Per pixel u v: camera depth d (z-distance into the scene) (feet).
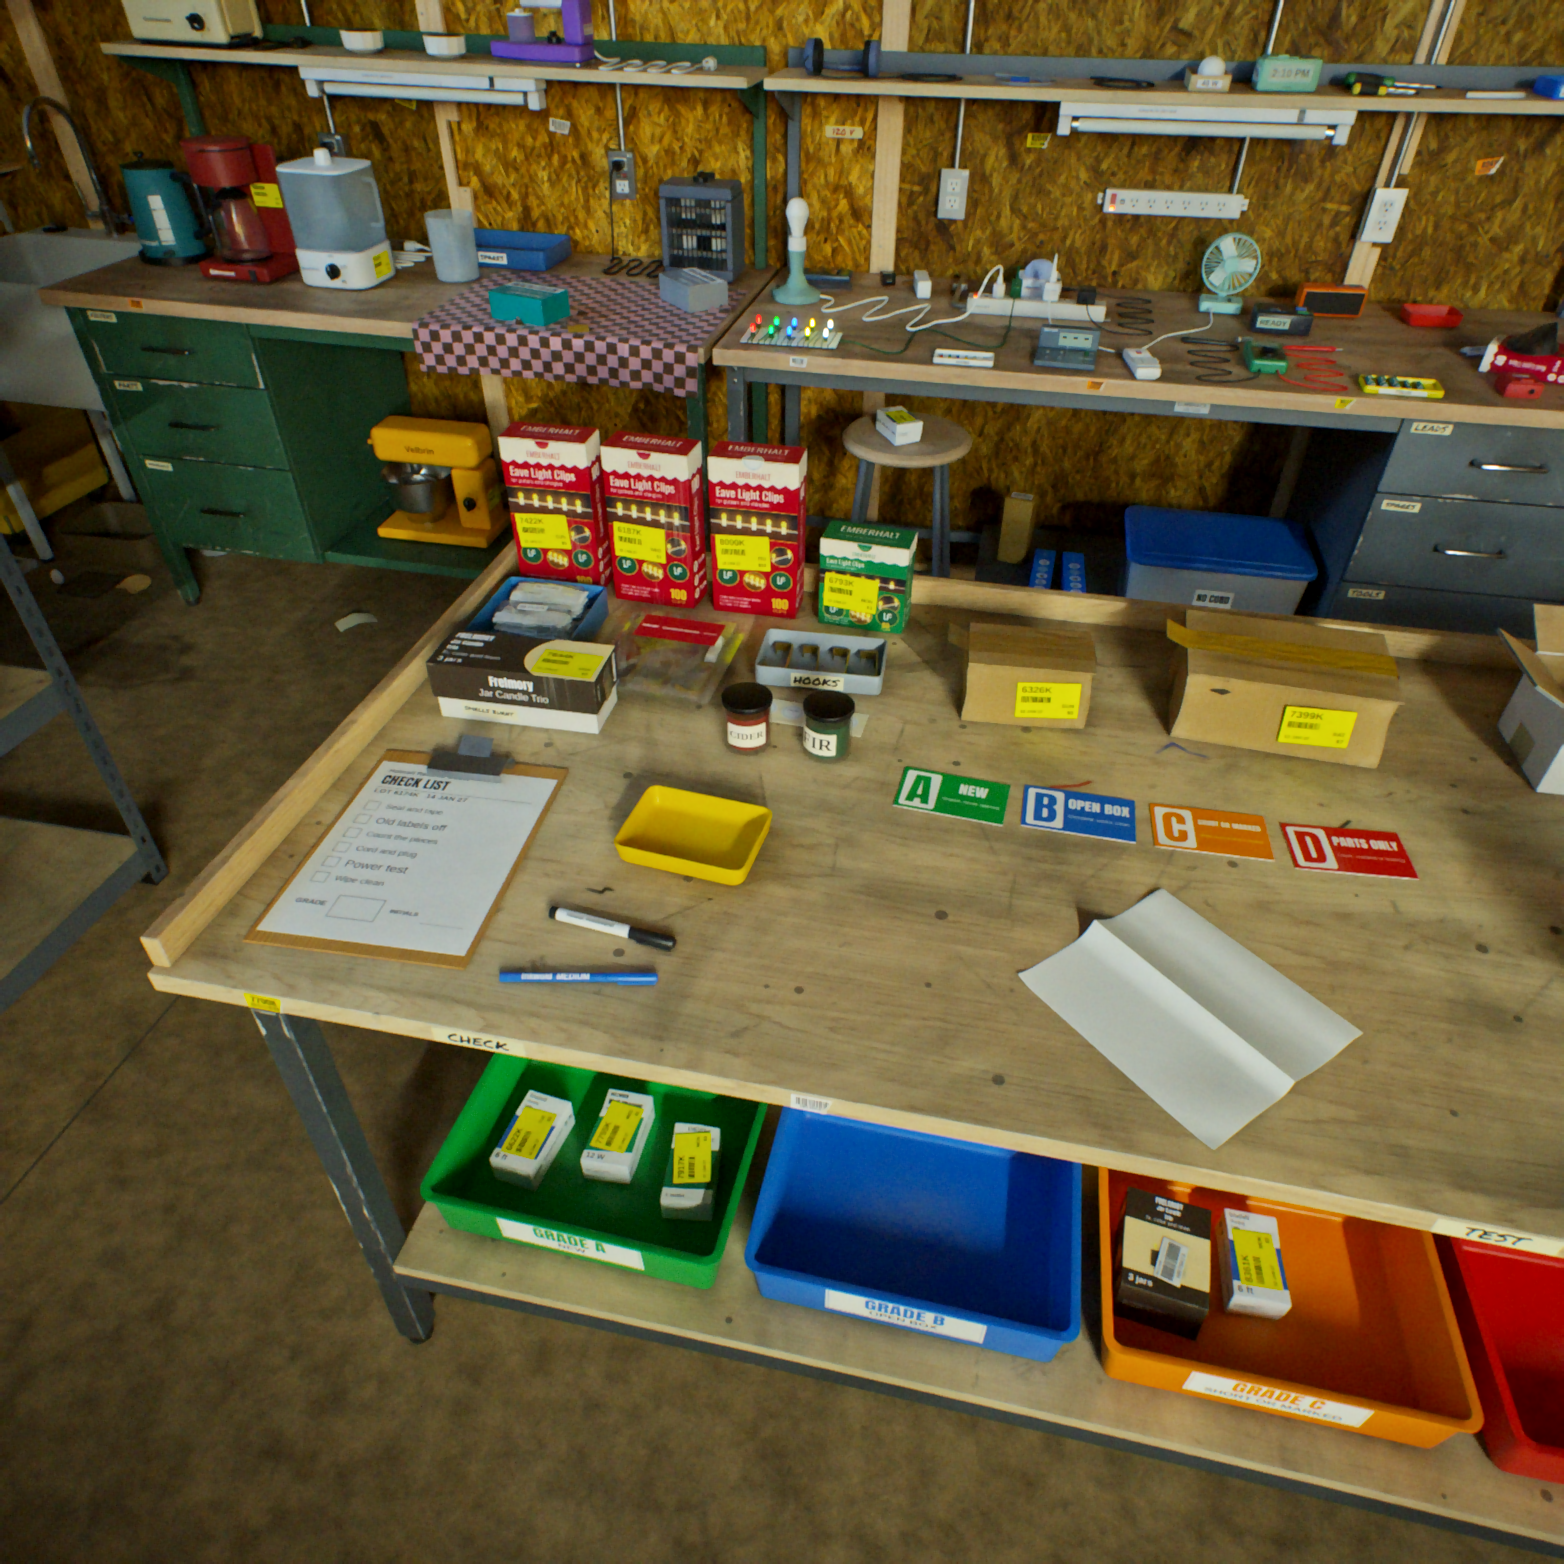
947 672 4.818
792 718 4.512
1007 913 3.648
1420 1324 4.478
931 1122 3.034
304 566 11.447
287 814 3.883
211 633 10.364
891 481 11.016
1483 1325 4.301
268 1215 5.767
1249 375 7.621
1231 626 4.531
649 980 3.373
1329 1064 3.185
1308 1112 3.055
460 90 8.827
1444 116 8.353
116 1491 4.780
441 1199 4.646
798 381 8.126
